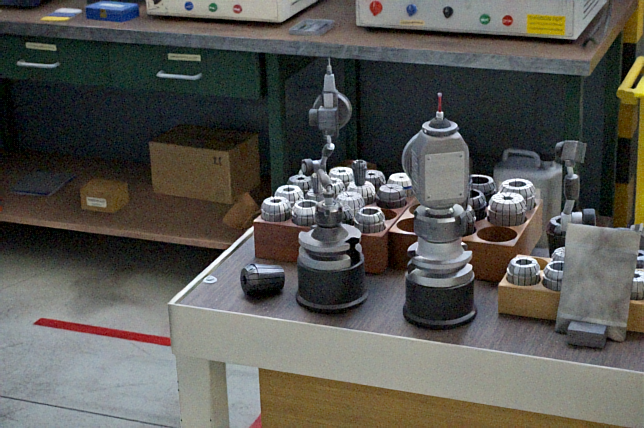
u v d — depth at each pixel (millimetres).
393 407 1359
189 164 4350
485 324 1304
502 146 4280
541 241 3905
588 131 4158
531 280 1309
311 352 1320
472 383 1266
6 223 4838
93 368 3798
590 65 3314
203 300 1374
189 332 1366
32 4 3982
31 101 4885
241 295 1382
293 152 4565
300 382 1389
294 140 4547
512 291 1311
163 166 4400
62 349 3912
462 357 1260
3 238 4708
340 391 1375
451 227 1271
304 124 4511
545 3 3423
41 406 3609
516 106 4214
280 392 1403
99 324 4056
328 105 1306
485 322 1307
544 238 3900
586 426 1286
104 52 3821
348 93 4306
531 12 3445
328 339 1307
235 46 3646
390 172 4459
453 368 1268
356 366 1307
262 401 1416
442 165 1254
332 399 1382
